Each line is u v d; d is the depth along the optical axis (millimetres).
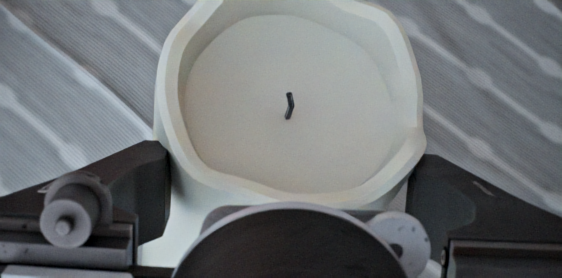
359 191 291
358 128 325
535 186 502
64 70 489
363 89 330
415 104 321
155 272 225
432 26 538
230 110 321
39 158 465
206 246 197
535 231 241
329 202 285
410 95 322
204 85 319
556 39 549
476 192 272
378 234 210
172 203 325
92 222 219
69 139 472
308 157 318
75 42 497
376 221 209
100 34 502
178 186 308
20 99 478
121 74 493
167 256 367
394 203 484
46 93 481
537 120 521
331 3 327
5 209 237
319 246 183
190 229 326
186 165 294
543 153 512
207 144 310
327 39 334
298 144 319
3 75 482
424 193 289
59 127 474
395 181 291
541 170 507
